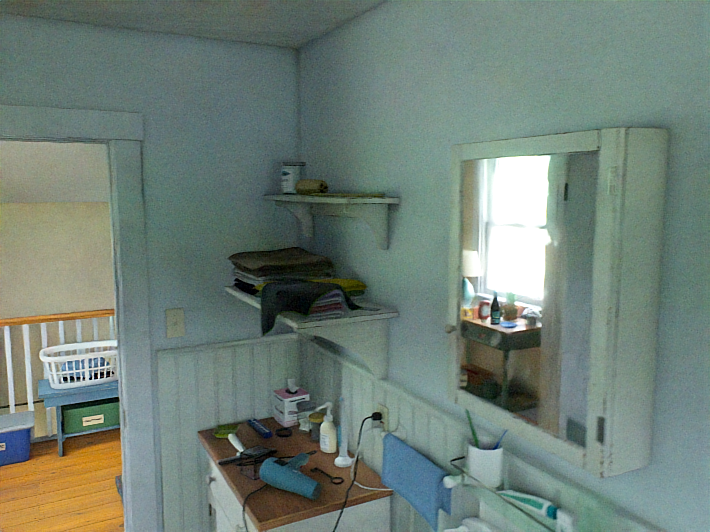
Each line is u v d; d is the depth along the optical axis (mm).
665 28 1069
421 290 1795
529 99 1363
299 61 2500
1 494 3685
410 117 1793
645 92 1109
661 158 1067
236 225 2469
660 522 1137
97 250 5423
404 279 1876
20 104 2079
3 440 4022
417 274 1809
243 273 2272
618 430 1092
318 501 1887
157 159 2300
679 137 1056
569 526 1216
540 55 1327
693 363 1059
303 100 2488
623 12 1141
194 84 2333
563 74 1274
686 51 1038
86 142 2218
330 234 2335
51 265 5268
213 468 2308
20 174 4855
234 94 2408
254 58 2430
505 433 1381
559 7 1274
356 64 2068
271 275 2142
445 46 1624
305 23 2126
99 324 5498
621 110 1155
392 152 1895
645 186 1056
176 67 2297
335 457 2190
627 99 1142
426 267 1765
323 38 2285
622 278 1055
